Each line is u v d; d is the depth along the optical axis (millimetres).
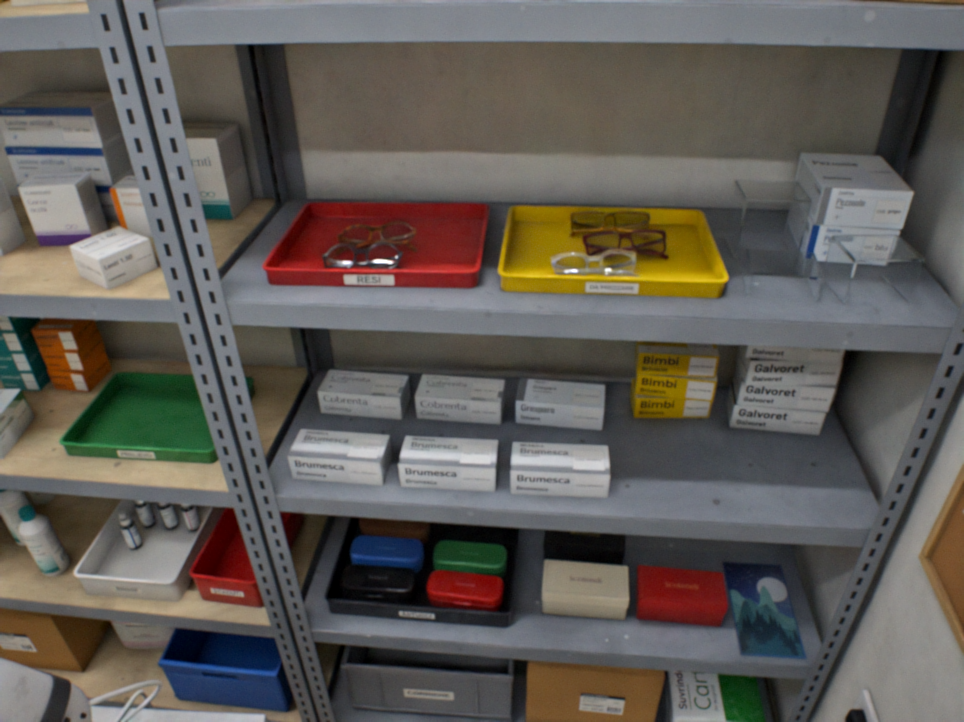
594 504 1258
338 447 1311
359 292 1077
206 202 1299
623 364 1534
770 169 1267
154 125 938
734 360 1499
